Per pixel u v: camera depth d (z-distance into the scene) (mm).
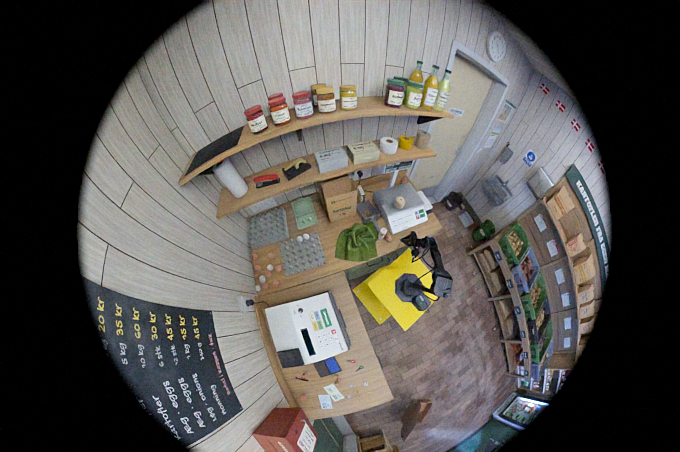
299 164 725
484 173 1568
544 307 689
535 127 526
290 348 586
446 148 1369
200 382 178
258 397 365
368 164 782
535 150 674
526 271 968
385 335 1471
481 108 866
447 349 1292
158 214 281
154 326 142
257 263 983
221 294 549
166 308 218
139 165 168
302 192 1116
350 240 1021
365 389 601
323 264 975
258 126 420
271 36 221
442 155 1467
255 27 154
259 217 1082
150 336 110
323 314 706
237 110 451
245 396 309
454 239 1972
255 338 643
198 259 472
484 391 777
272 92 456
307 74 437
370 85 558
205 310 395
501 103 639
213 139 499
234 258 776
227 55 209
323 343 628
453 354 1242
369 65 454
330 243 1043
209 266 534
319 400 563
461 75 567
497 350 1087
